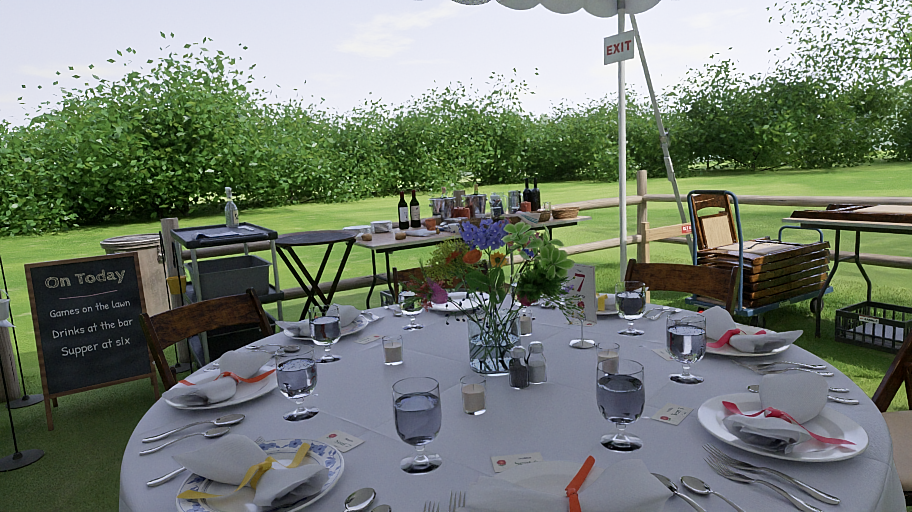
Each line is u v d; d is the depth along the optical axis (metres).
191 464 0.938
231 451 0.966
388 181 22.761
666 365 1.364
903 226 3.226
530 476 0.895
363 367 1.466
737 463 0.931
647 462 0.951
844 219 3.531
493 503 0.766
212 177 15.884
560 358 1.448
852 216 3.493
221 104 16.382
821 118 21.977
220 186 16.785
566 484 0.883
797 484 0.857
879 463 0.920
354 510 0.849
